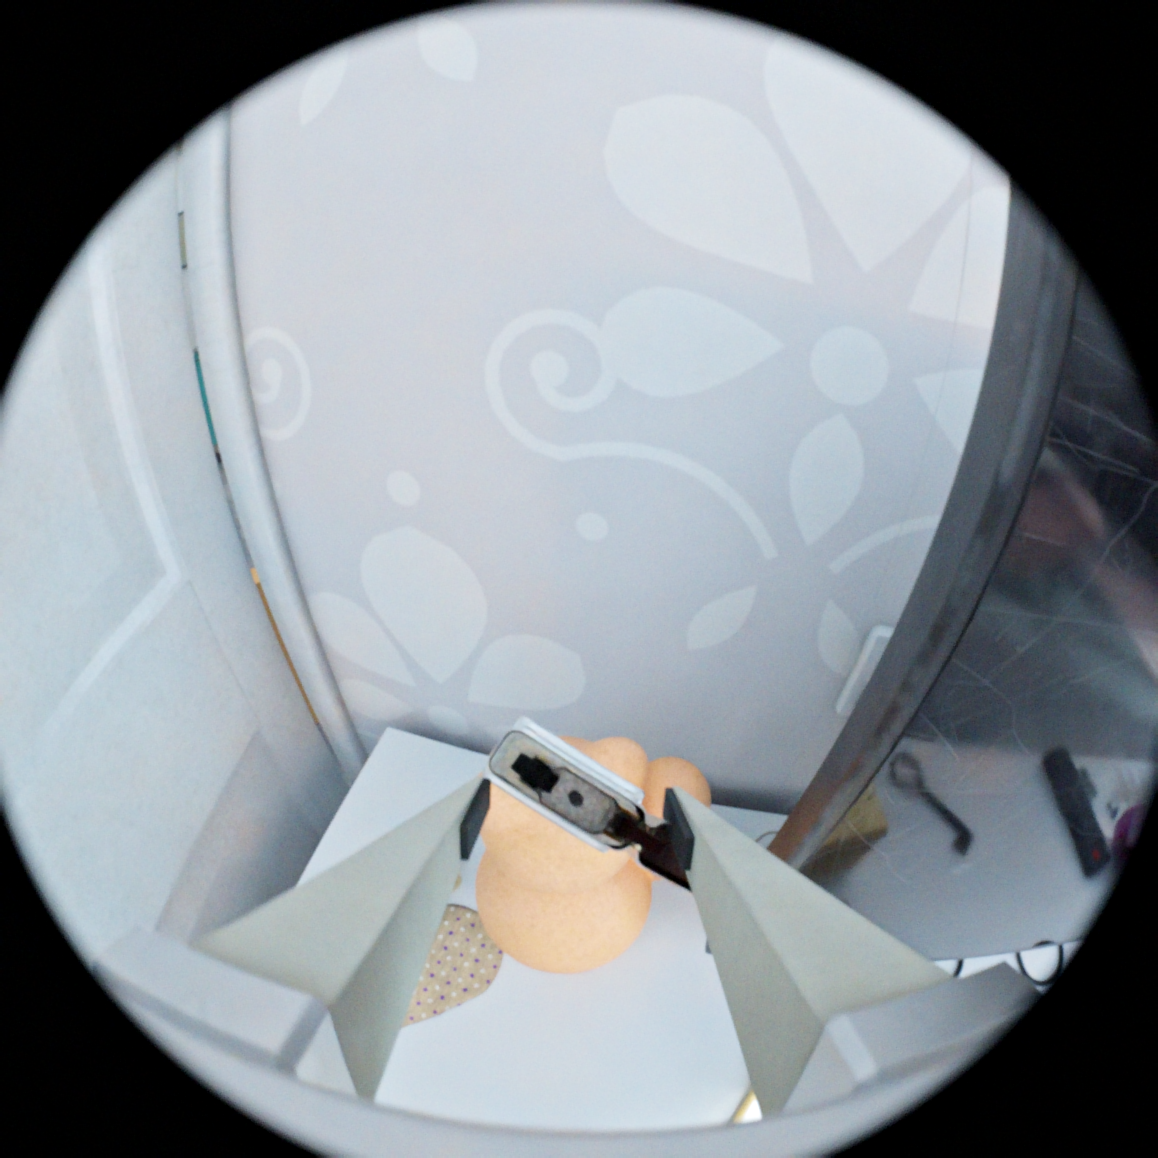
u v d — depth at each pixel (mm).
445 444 328
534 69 169
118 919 249
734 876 79
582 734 471
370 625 458
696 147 185
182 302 284
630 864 300
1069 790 130
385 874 73
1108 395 63
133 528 302
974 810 148
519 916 274
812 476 279
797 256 208
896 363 225
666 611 365
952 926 214
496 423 311
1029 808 141
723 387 264
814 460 273
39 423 188
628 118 182
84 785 244
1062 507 82
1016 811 143
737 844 94
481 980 320
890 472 262
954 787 143
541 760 113
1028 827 147
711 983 320
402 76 176
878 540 290
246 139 204
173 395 308
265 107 187
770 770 441
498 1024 295
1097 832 140
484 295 262
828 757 179
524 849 236
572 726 468
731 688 393
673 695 413
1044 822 144
